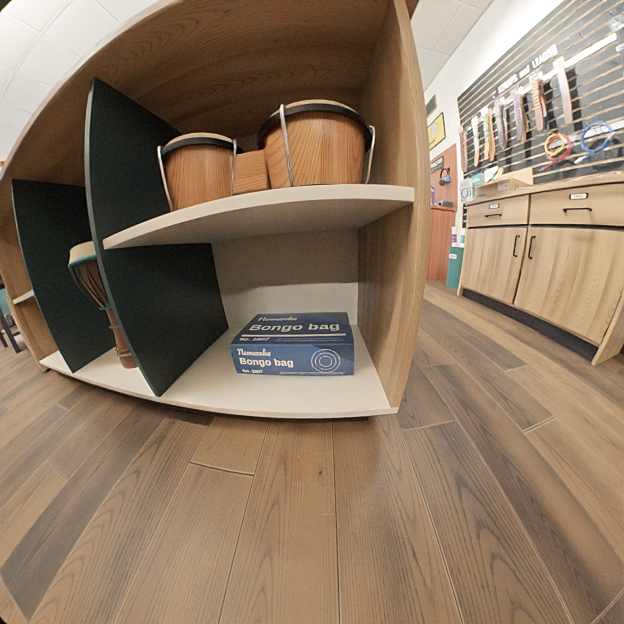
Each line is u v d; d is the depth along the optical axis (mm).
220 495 224
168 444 302
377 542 159
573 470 130
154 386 307
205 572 105
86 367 379
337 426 380
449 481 224
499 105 612
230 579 104
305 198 187
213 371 421
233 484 248
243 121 343
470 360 547
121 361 396
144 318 300
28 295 230
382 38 115
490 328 753
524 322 743
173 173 222
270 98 274
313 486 254
